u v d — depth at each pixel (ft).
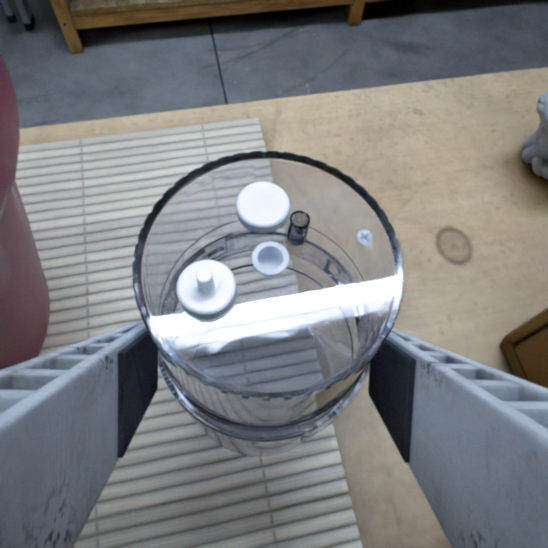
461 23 5.309
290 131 0.785
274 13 5.223
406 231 0.714
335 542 0.521
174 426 0.564
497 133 0.806
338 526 0.527
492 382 0.227
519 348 0.600
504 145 0.796
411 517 0.549
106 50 4.853
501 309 0.667
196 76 4.762
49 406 0.184
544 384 0.565
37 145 0.728
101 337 0.299
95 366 0.236
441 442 0.239
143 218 0.683
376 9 5.338
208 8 4.681
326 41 5.074
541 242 0.718
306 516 0.530
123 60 4.805
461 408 0.217
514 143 0.799
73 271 0.642
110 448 0.265
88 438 0.229
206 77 4.763
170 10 4.620
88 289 0.632
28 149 0.724
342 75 4.871
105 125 0.771
